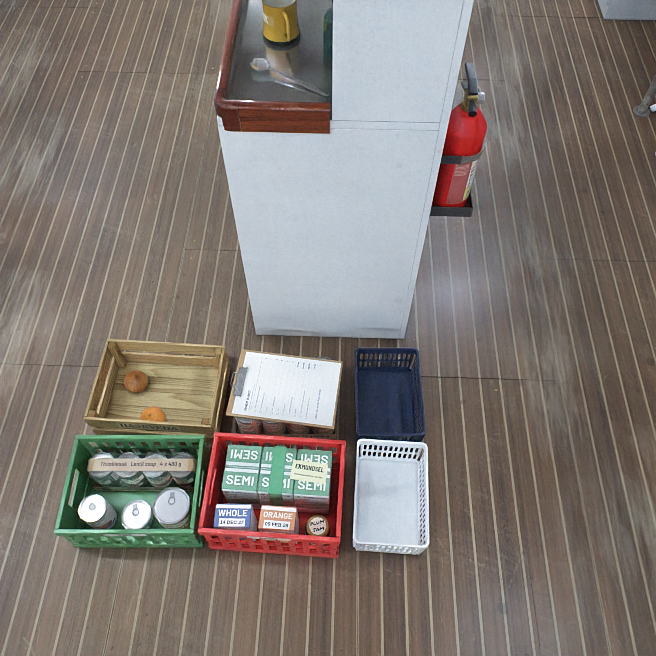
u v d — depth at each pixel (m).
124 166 2.532
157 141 2.609
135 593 1.680
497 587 1.687
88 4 3.136
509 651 1.605
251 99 1.377
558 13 3.091
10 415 1.954
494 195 2.445
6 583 1.693
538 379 2.019
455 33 1.161
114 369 1.990
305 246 1.703
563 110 2.709
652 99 2.747
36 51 2.934
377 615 1.650
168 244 2.317
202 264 2.267
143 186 2.473
